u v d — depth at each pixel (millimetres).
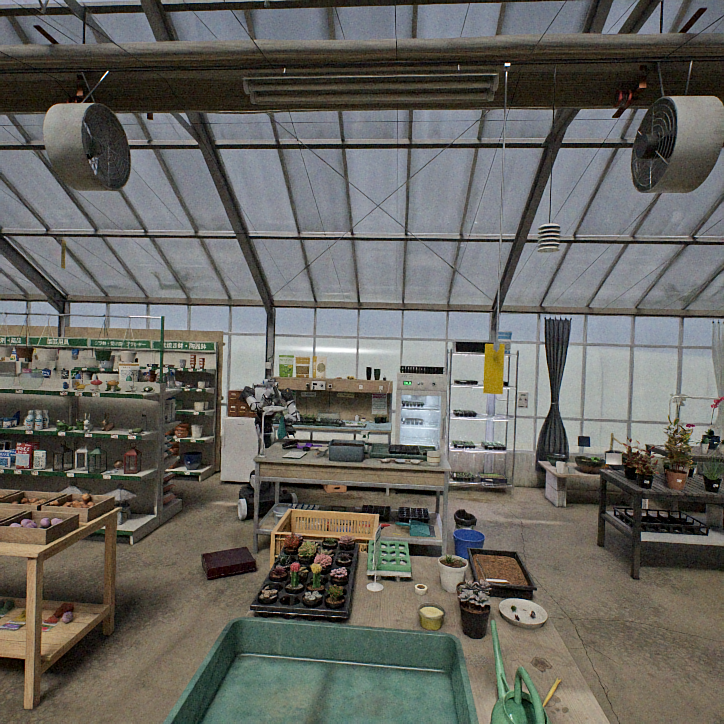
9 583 3286
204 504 5088
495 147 4064
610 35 2102
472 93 2376
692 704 2329
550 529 4671
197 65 2390
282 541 2466
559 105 2576
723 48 2102
